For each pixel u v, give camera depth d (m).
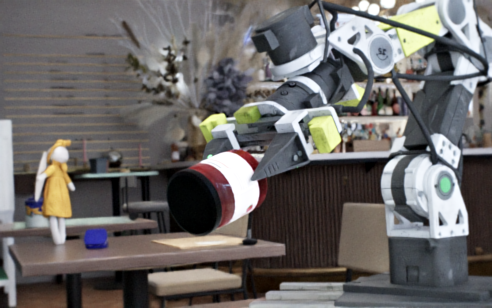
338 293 0.963
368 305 0.857
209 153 0.780
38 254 1.918
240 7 7.437
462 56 0.950
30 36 7.143
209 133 0.814
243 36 7.151
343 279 5.755
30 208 3.124
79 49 7.321
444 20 0.920
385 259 2.261
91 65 7.356
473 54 0.838
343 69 0.819
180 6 7.690
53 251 1.985
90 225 3.132
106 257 1.766
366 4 7.538
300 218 5.759
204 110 6.979
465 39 0.937
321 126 0.714
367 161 5.588
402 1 7.983
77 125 7.291
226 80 6.838
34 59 7.171
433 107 0.944
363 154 5.547
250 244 1.925
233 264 6.021
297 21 0.792
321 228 5.739
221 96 6.812
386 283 0.933
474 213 6.158
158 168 7.015
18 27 7.130
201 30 7.760
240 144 0.798
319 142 0.723
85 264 1.740
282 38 0.792
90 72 7.351
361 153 5.543
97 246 2.014
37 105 7.167
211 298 5.711
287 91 0.789
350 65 0.852
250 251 1.883
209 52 7.069
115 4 7.458
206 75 7.045
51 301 5.905
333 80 0.821
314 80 0.807
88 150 7.293
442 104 0.934
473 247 6.154
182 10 7.696
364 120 8.264
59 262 1.721
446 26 0.926
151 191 7.523
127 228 3.183
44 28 7.213
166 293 3.344
